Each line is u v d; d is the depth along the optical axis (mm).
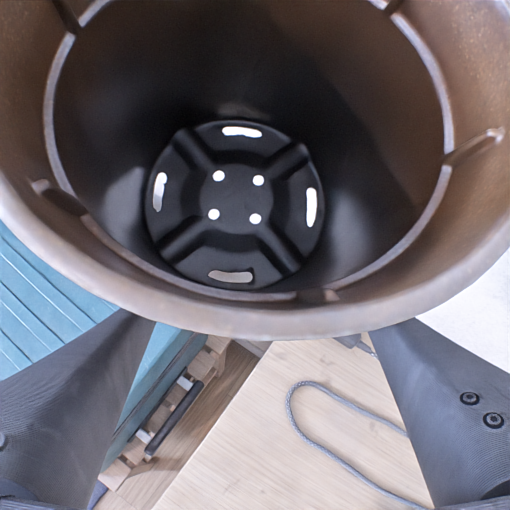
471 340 529
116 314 102
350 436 489
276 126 241
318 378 525
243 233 224
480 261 73
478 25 104
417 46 130
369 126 177
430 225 112
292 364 531
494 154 98
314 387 518
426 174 131
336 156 216
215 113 234
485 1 98
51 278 601
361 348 530
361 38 150
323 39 164
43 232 64
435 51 126
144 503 1022
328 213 233
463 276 72
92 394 72
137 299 64
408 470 471
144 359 557
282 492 448
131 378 96
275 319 66
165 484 1058
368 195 180
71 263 63
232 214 225
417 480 464
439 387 69
